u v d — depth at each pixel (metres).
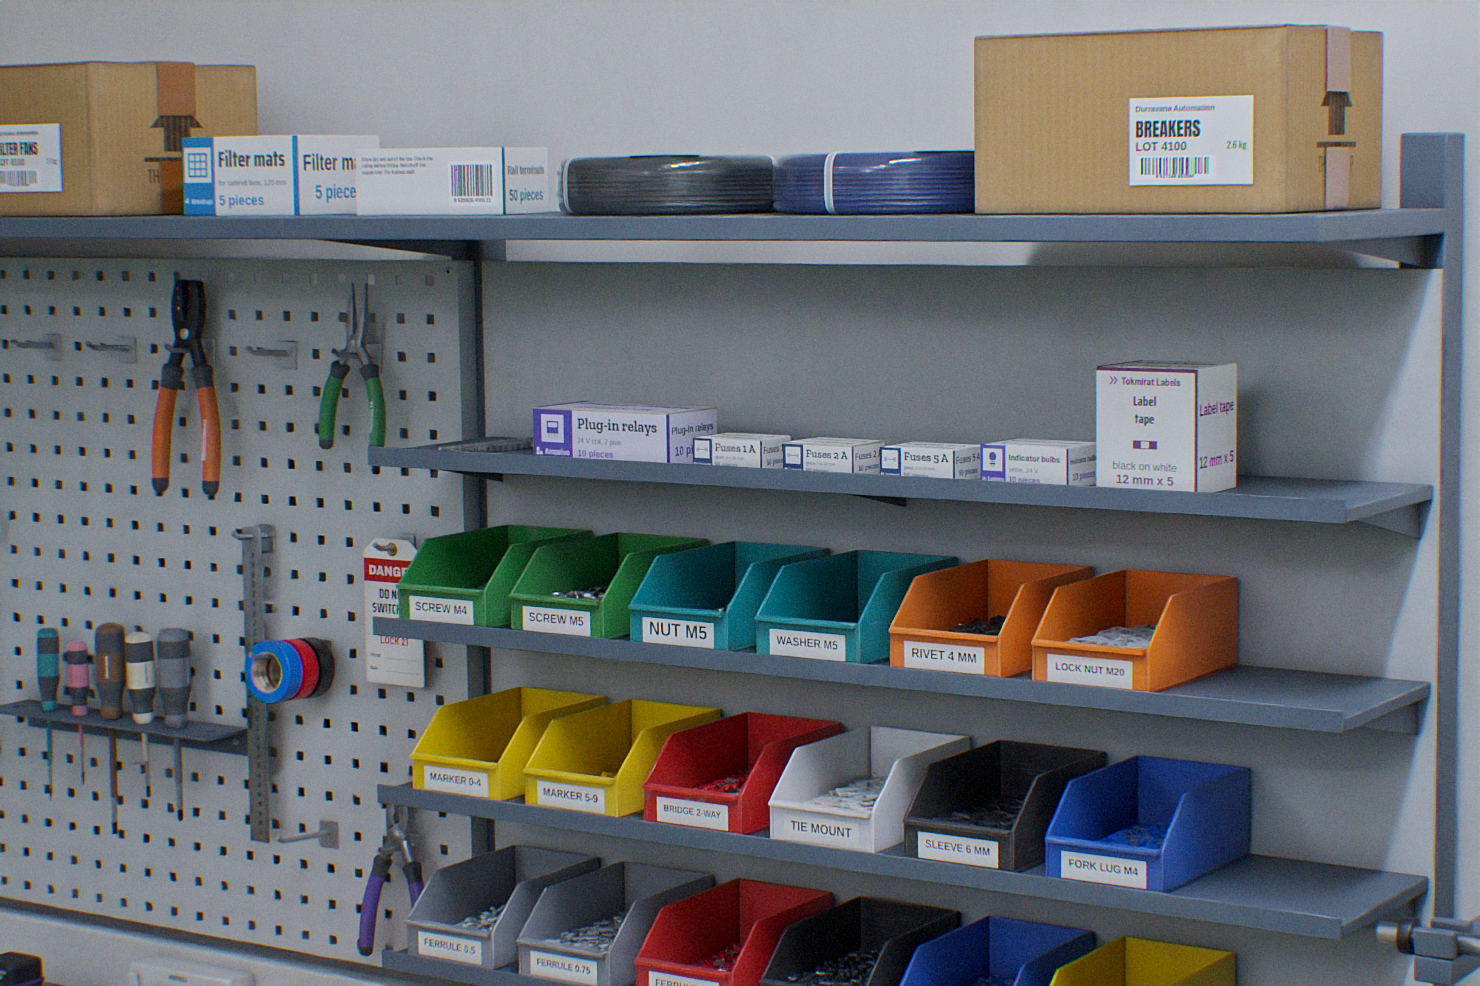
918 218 2.288
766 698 2.725
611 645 2.588
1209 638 2.398
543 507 2.849
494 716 2.842
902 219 2.296
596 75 2.842
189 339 3.018
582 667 2.842
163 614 3.123
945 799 2.501
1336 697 2.296
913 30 2.640
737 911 2.751
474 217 2.535
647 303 2.756
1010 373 2.547
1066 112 2.240
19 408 3.216
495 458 2.640
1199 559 2.464
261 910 3.086
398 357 2.906
